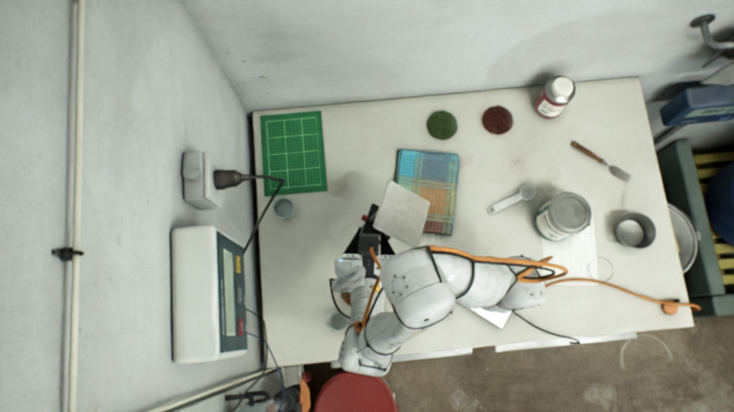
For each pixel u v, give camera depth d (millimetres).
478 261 897
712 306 2082
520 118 1545
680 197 2219
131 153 736
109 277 641
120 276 669
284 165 1514
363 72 1391
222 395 1018
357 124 1543
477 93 1562
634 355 2225
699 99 1556
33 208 506
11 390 453
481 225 1478
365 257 1121
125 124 726
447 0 1119
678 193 2230
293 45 1232
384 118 1546
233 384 1148
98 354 599
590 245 1465
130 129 741
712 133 2194
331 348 1408
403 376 2208
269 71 1339
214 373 1020
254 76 1357
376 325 908
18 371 464
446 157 1498
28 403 473
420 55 1333
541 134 1535
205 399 920
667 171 2293
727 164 2388
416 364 2218
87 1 653
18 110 498
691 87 1702
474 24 1219
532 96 1560
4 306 454
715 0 1222
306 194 1498
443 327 1419
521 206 1489
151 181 798
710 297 2091
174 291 826
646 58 1472
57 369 520
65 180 565
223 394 1025
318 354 1405
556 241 1462
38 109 529
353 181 1506
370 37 1230
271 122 1542
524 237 1470
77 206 554
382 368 1010
